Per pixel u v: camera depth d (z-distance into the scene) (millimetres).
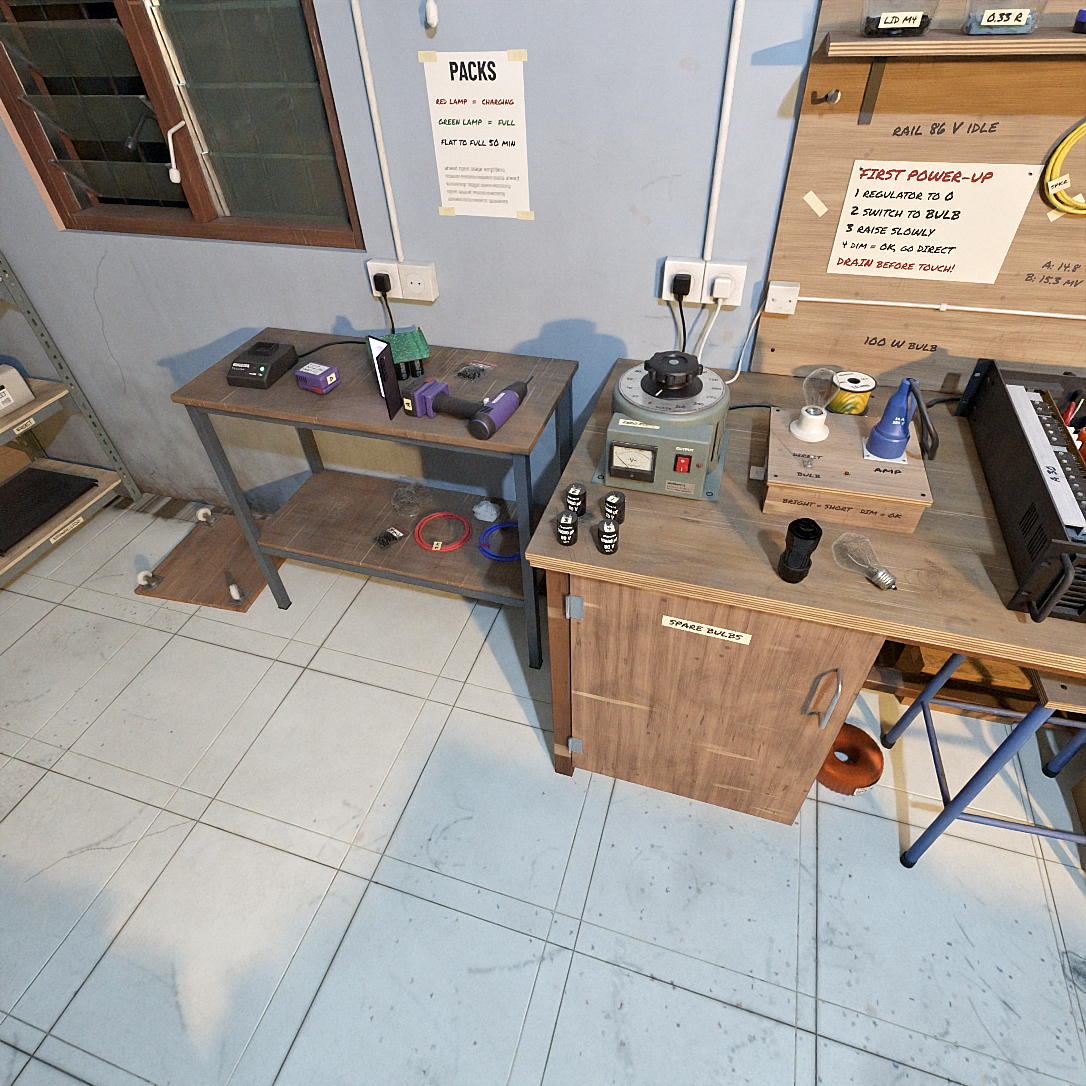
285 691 1940
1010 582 1026
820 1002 1319
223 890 1527
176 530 2523
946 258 1284
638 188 1390
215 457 1768
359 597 2216
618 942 1414
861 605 1003
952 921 1418
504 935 1433
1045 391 1227
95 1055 1304
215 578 2287
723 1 1150
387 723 1844
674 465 1163
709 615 1140
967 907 1437
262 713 1886
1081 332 1300
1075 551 886
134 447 2537
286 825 1636
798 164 1259
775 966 1369
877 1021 1292
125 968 1415
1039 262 1245
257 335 1885
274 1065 1279
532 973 1377
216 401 1605
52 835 1642
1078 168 1139
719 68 1214
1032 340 1335
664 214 1408
